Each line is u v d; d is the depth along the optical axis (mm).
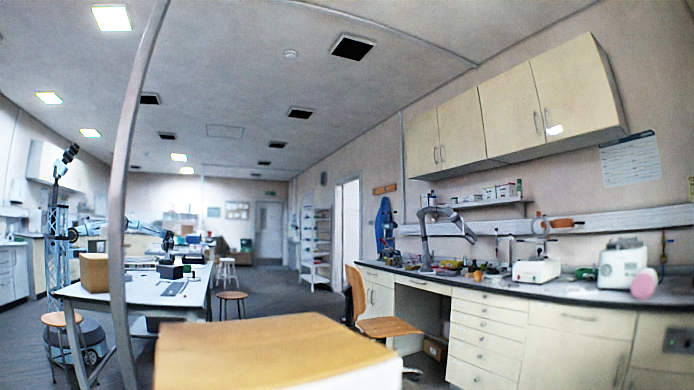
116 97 2640
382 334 1730
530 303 1209
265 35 1996
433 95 2953
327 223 5688
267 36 2012
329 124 4077
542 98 1475
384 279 2524
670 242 870
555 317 1059
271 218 8790
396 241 3486
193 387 559
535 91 1520
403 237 3358
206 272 2262
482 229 2221
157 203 7280
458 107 2192
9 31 955
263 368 731
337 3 1674
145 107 3049
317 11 1724
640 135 1073
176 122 3681
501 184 1974
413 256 2837
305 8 1687
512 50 1970
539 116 1505
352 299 1832
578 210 1493
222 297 2478
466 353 1547
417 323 2444
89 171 4443
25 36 1122
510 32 1794
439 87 2860
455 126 2226
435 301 2556
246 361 765
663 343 528
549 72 1406
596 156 1375
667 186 913
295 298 4617
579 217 1440
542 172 1776
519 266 1476
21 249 1972
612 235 1246
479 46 2053
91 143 4163
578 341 913
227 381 624
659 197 961
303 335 1037
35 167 2591
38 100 2163
